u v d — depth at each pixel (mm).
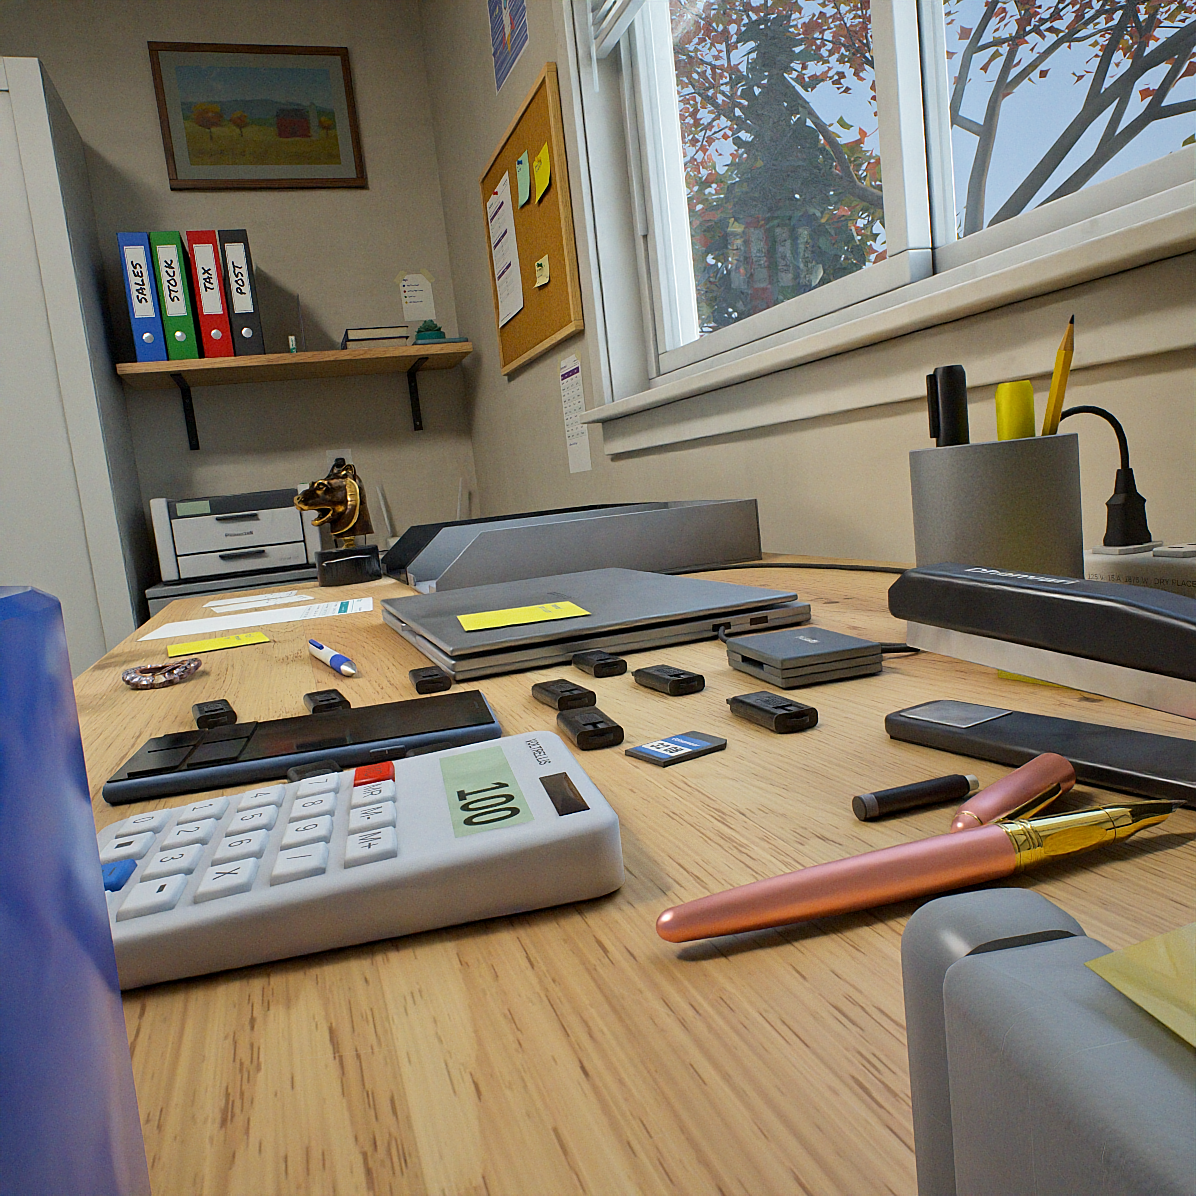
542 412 2057
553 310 1833
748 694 395
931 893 215
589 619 569
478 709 414
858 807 266
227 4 2523
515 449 2329
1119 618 263
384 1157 150
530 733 323
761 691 397
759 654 446
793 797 291
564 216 1685
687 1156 143
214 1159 154
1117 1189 64
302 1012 197
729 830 270
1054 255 641
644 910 226
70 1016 75
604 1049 172
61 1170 72
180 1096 172
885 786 292
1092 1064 70
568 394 1862
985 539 474
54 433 2084
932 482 490
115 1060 83
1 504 2064
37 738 74
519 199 1935
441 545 1170
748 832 267
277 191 2599
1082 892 211
